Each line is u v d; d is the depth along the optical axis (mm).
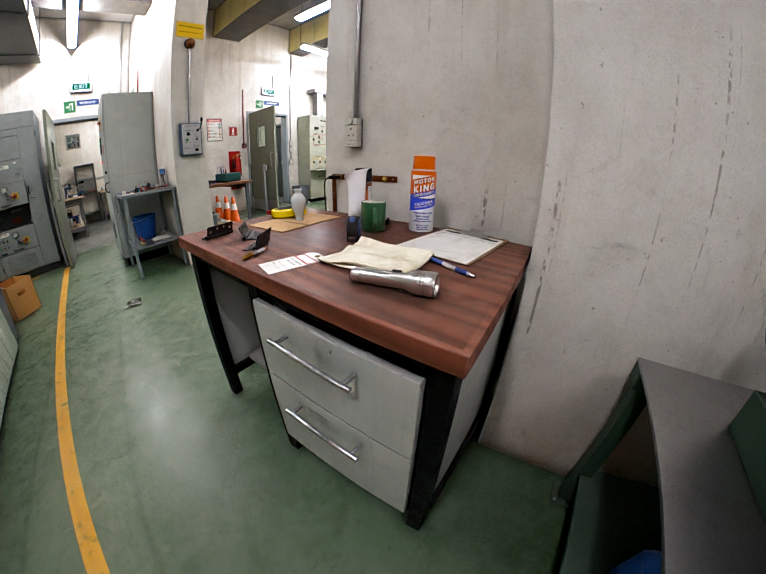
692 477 249
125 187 2303
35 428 634
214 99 4238
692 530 180
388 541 644
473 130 899
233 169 5087
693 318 478
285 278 545
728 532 154
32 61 1453
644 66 381
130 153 2236
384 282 504
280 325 604
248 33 3848
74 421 761
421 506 600
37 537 312
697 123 360
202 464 795
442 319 425
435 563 580
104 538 425
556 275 658
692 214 428
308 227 948
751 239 350
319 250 714
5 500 335
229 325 1081
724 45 255
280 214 1057
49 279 2080
